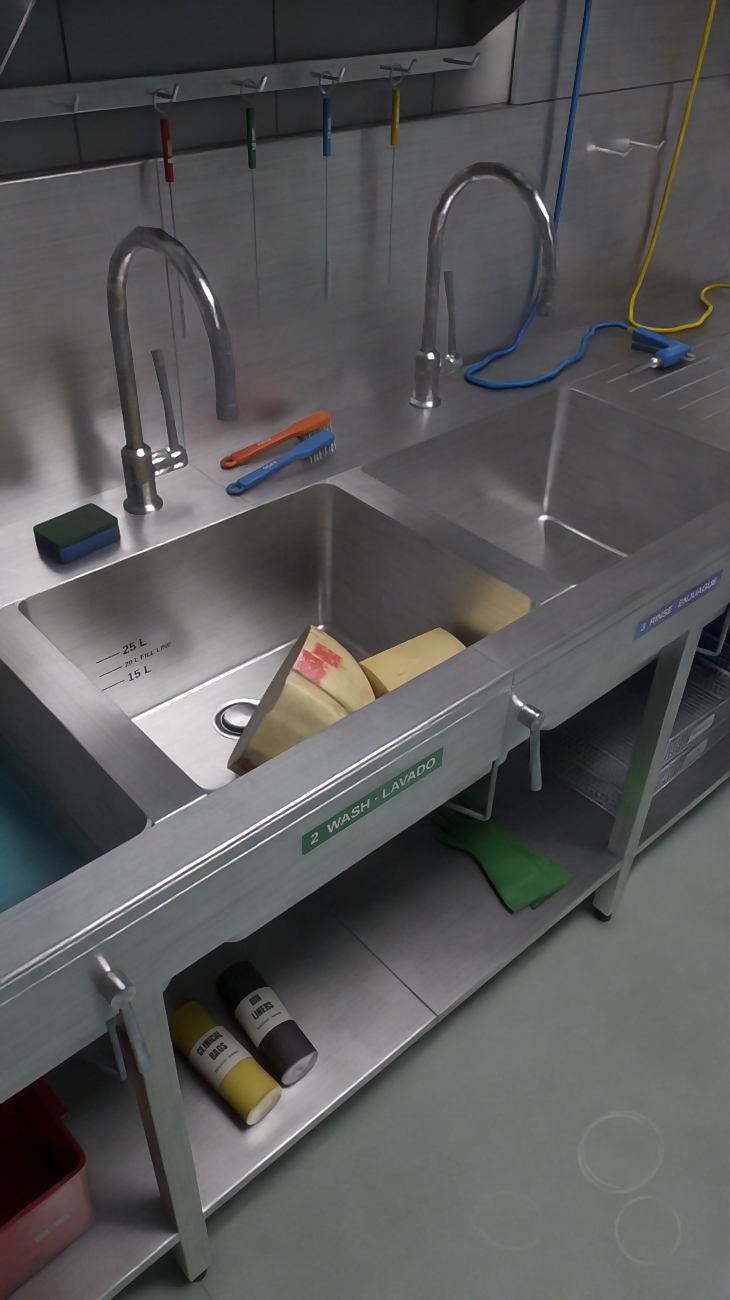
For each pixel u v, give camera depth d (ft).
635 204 6.305
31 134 3.706
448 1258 4.815
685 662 5.033
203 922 3.039
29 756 3.843
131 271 4.188
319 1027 5.058
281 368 4.998
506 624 4.189
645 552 4.312
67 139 3.802
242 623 4.848
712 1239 4.910
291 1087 4.803
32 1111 4.393
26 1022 2.693
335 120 4.568
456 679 3.592
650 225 6.523
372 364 5.418
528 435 5.734
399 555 4.565
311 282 4.861
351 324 5.172
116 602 4.260
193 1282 4.708
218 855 2.924
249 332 4.756
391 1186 5.076
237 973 5.056
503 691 3.636
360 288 5.094
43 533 4.126
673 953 6.229
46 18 3.549
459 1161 5.183
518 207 5.593
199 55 3.990
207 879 2.942
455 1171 5.142
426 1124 5.334
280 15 4.140
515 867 5.856
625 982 6.056
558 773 6.551
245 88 4.140
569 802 6.345
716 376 5.903
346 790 3.232
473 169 4.566
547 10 5.033
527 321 6.091
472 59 4.870
